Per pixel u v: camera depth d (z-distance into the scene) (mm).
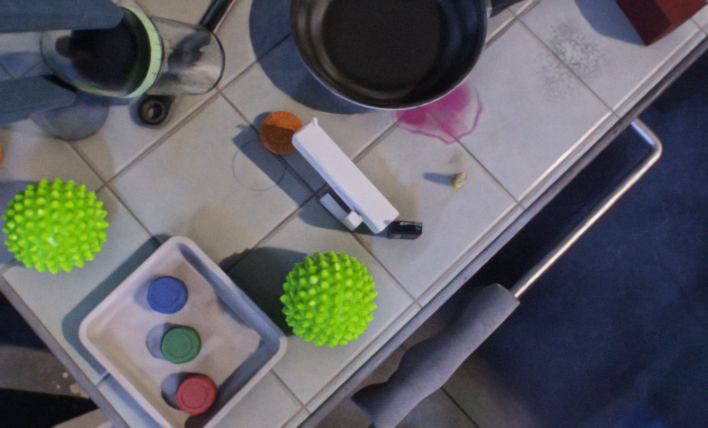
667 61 656
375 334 587
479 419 1398
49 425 1349
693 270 1489
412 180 617
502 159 626
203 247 594
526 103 639
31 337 1381
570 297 1461
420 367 624
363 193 558
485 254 606
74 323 575
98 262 586
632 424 1414
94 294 580
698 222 1512
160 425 541
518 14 657
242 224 600
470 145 627
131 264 587
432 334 1428
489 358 1425
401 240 605
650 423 1415
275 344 575
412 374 621
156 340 573
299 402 572
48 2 343
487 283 1457
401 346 1425
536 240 1482
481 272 1461
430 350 633
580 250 1483
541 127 635
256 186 608
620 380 1431
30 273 581
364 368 581
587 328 1449
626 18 663
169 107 607
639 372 1437
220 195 604
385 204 560
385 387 631
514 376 1420
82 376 566
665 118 1558
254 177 609
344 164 559
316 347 582
